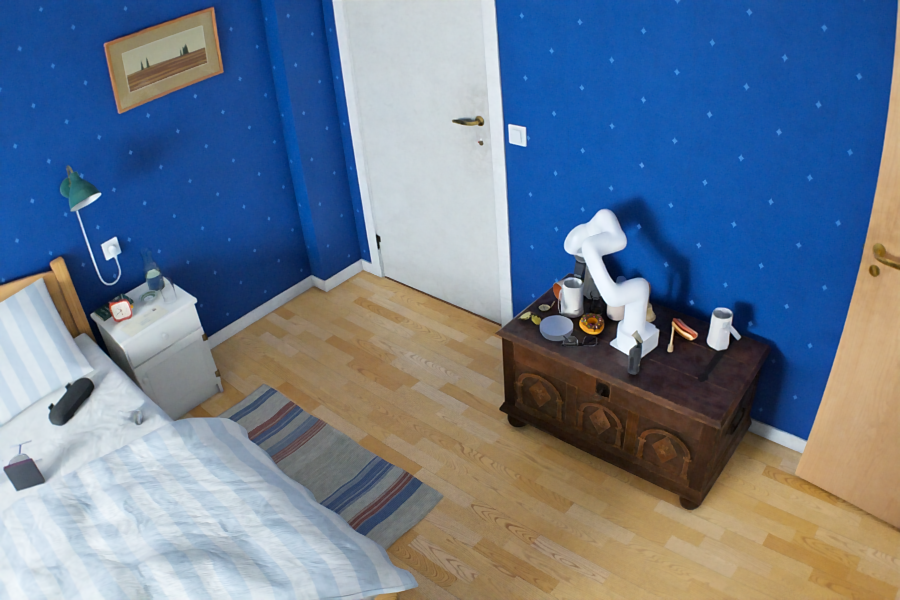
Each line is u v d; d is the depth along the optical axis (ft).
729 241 7.873
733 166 7.366
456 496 8.581
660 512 7.973
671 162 7.931
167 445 6.635
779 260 7.489
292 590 5.145
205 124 10.243
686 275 8.558
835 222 6.741
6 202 8.014
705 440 7.218
